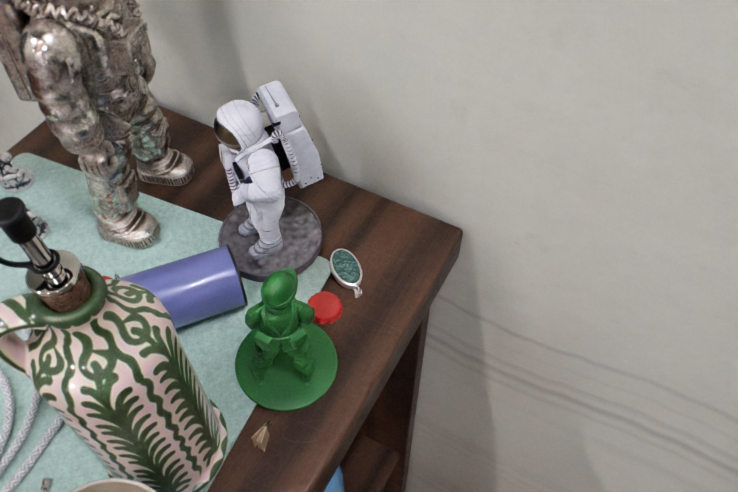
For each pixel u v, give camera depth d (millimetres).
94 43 473
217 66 659
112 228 596
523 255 636
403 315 572
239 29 605
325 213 641
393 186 658
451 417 978
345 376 537
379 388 560
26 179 653
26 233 286
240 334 556
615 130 486
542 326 704
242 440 505
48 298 314
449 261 624
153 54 697
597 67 456
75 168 676
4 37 473
